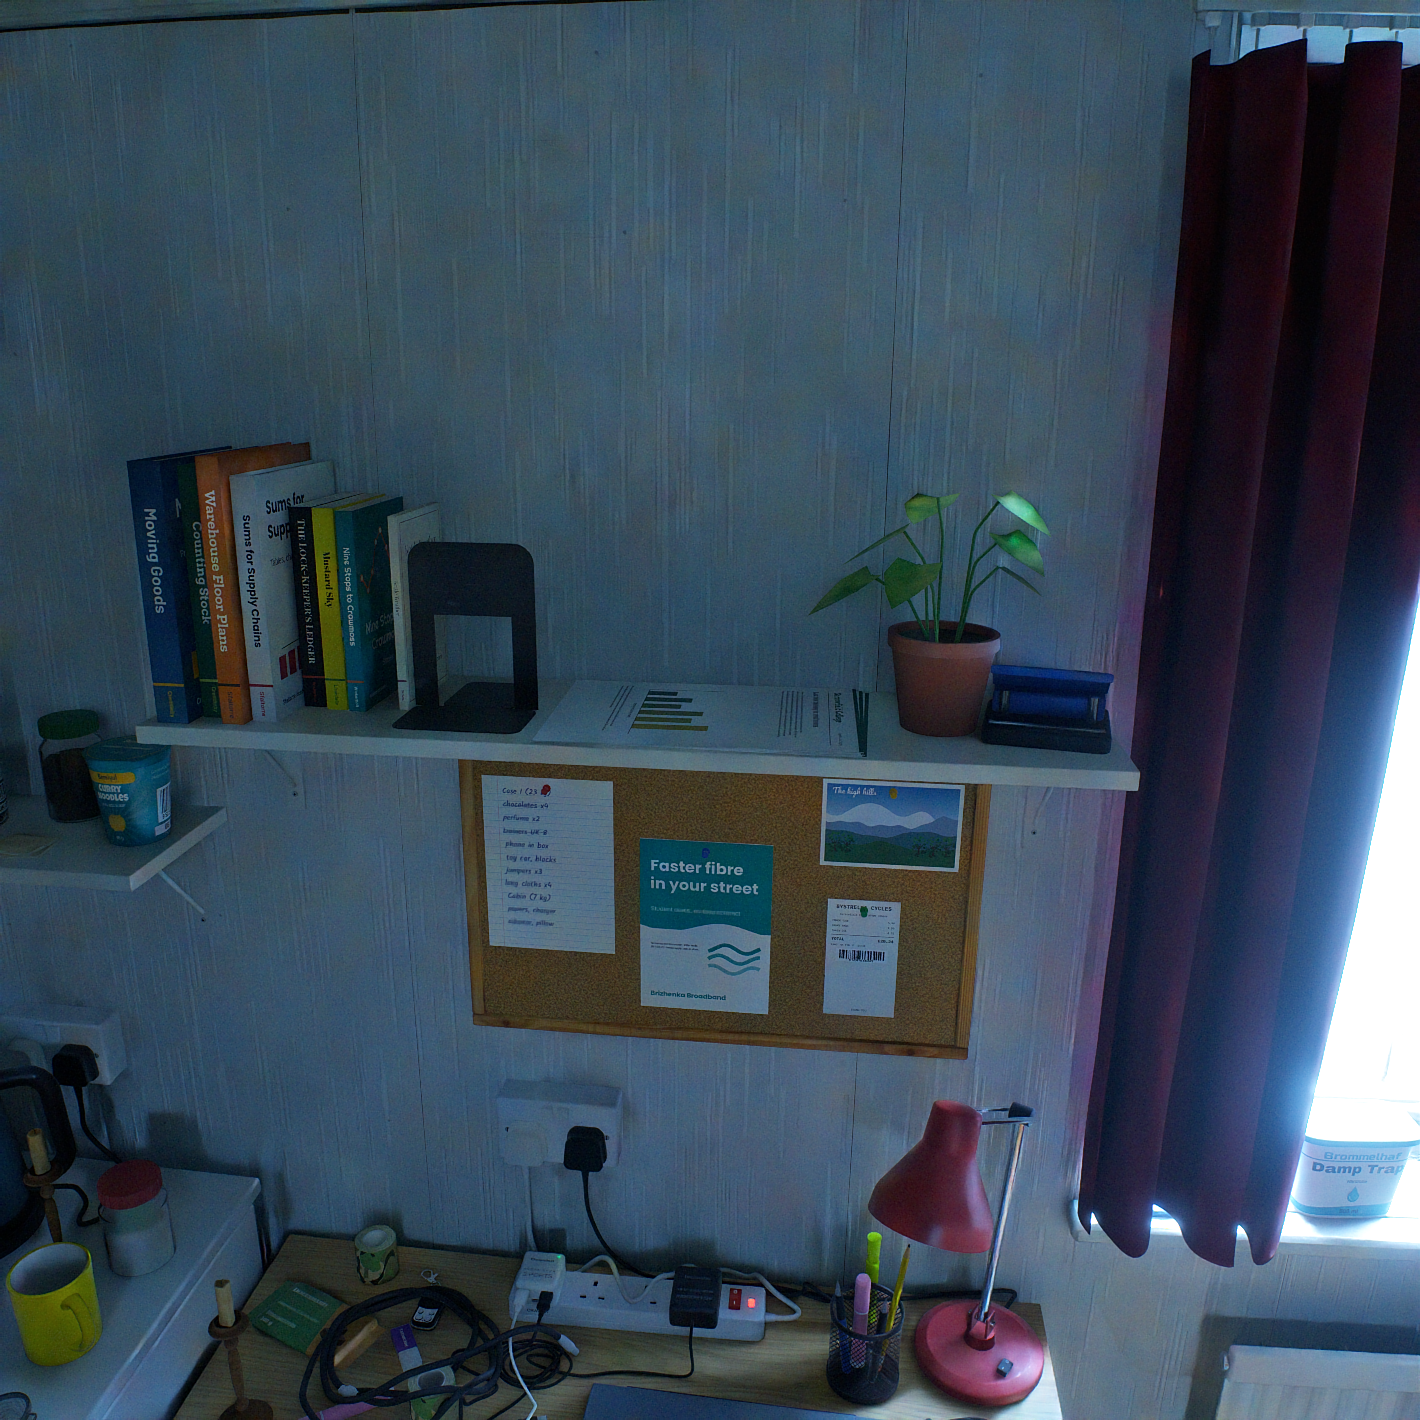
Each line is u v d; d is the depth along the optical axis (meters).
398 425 1.224
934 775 1.029
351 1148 1.492
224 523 1.058
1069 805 1.257
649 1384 1.298
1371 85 0.924
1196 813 1.107
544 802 1.313
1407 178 1.000
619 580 1.244
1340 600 1.117
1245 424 1.004
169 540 1.065
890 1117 1.389
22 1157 1.384
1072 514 1.172
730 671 1.258
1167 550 1.133
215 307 1.211
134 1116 1.520
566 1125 1.395
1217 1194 1.222
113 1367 1.180
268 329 1.211
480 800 1.322
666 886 1.325
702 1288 1.356
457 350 1.195
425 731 1.097
